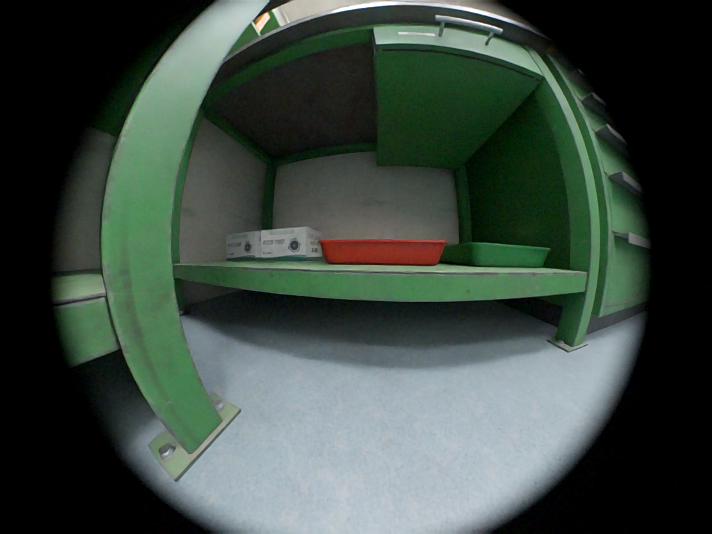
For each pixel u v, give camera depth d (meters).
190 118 0.062
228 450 0.066
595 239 0.097
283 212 0.853
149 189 0.052
